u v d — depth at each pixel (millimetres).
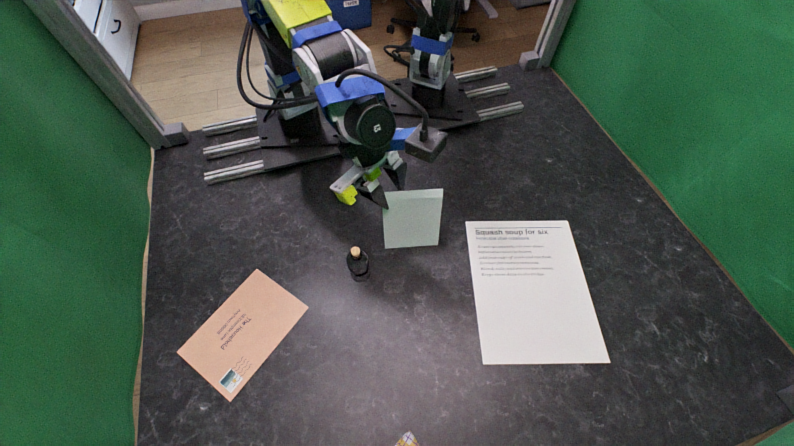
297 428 540
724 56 592
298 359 591
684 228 730
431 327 621
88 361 490
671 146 725
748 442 1195
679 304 646
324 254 693
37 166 489
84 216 557
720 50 594
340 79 415
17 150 464
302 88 700
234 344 601
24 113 488
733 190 629
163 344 602
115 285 584
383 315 631
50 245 478
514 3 2596
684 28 638
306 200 759
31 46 540
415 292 654
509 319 628
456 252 697
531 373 583
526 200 764
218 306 637
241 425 541
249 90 2104
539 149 841
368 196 584
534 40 2393
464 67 2235
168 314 629
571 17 884
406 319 628
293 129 787
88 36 624
